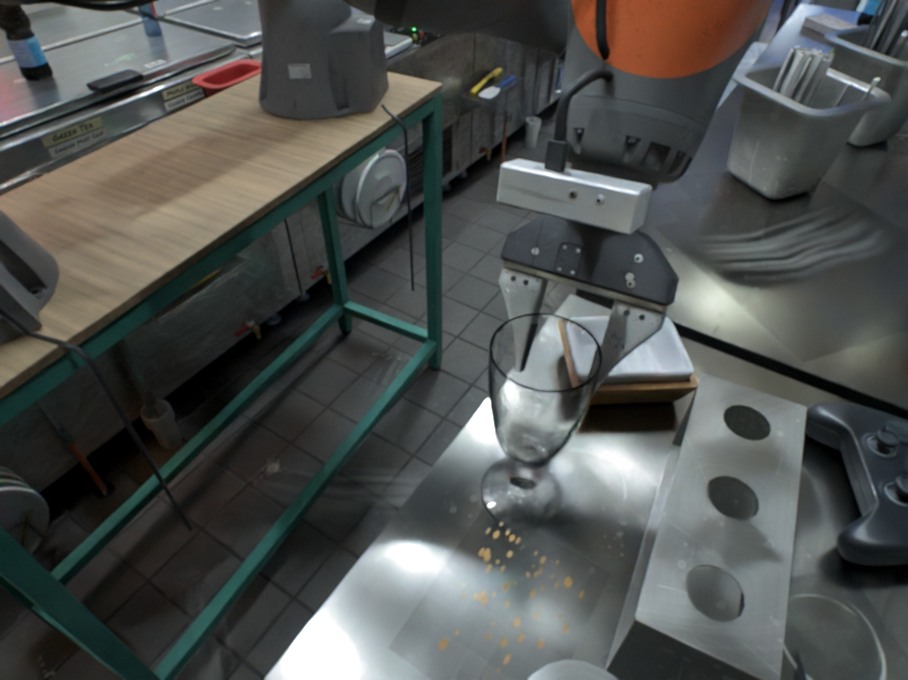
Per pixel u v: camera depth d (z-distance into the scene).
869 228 0.842
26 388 0.679
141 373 1.493
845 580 0.474
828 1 3.349
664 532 0.395
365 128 1.120
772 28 4.456
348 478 1.603
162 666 1.138
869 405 0.624
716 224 0.847
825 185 0.929
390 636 0.441
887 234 0.832
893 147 1.026
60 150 1.175
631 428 0.582
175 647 1.163
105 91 1.210
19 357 0.680
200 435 1.532
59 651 1.283
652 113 0.369
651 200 0.893
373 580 0.471
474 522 0.508
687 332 0.696
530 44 0.489
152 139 1.079
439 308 1.713
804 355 0.657
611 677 0.363
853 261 0.785
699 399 0.479
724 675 0.347
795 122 0.802
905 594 0.467
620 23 0.360
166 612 1.344
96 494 1.553
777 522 0.401
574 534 0.501
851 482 0.523
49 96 1.191
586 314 0.704
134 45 1.413
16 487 1.222
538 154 2.963
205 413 1.759
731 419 0.516
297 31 1.064
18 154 1.115
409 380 1.701
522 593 0.465
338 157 1.047
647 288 0.408
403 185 1.993
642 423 0.587
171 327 1.582
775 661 0.338
